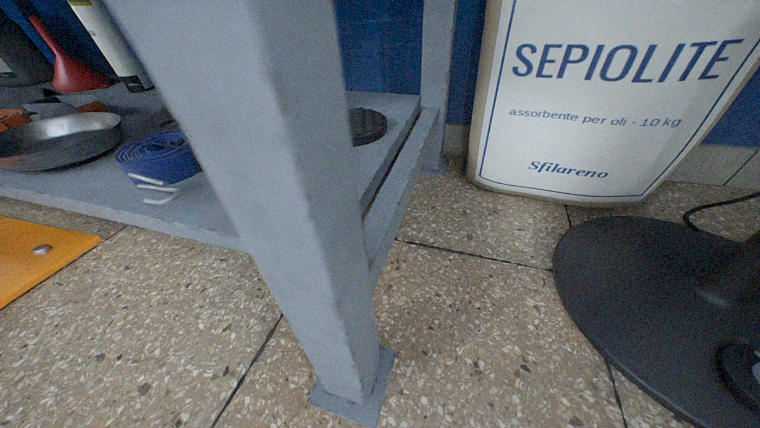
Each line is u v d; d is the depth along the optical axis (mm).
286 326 376
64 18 803
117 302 418
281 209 122
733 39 337
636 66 360
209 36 80
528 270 426
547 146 456
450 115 643
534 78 408
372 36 586
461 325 367
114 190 359
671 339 318
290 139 97
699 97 375
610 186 470
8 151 411
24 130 432
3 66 700
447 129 651
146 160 349
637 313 342
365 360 257
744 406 277
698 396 286
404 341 354
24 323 402
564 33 368
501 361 331
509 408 296
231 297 414
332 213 138
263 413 303
